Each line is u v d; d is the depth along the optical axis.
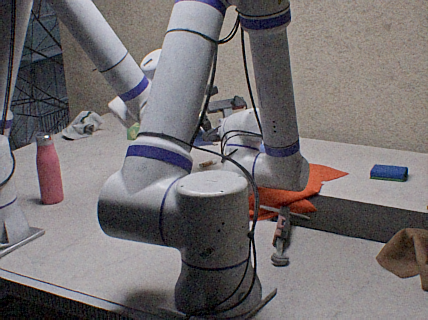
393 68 2.641
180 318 1.665
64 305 1.806
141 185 1.668
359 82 2.727
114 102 2.300
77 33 2.034
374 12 2.616
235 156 2.148
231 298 1.622
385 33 2.617
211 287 1.624
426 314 1.624
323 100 2.830
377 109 2.721
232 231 1.591
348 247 1.950
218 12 1.825
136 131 2.911
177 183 1.637
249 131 2.106
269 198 2.278
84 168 2.656
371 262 1.864
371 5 2.614
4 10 2.052
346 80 2.753
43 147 2.293
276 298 1.724
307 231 2.056
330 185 2.369
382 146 2.755
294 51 2.833
